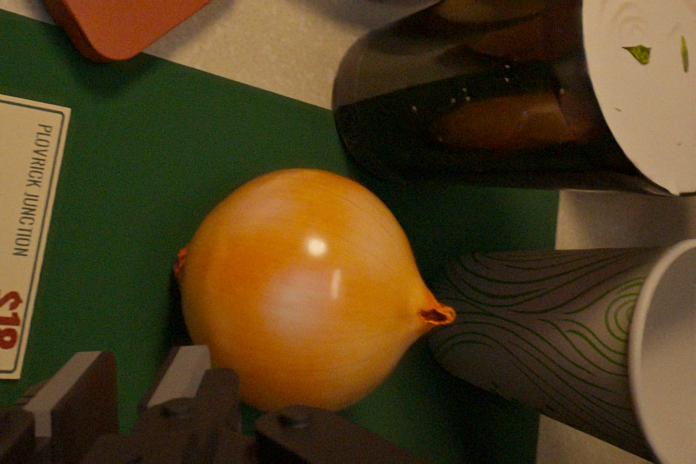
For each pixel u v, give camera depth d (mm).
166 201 312
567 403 310
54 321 284
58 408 143
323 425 126
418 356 371
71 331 287
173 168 316
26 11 295
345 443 119
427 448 367
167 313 307
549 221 429
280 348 258
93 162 299
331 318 258
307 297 258
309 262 261
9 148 281
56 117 291
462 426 380
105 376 171
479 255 378
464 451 379
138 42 297
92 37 287
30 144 285
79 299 290
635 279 299
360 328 262
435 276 382
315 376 260
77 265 291
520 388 331
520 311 330
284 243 264
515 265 351
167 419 132
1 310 273
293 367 259
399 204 375
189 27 330
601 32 260
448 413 376
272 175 294
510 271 349
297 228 267
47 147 288
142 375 299
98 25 289
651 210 483
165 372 159
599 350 295
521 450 399
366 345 264
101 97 303
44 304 283
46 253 286
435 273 382
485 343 342
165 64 319
